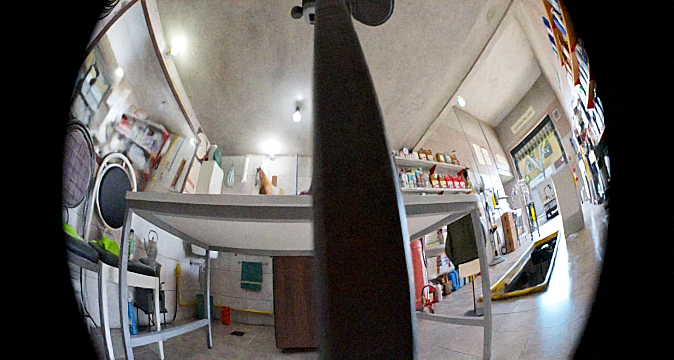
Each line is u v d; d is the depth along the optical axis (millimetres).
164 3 443
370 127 72
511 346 334
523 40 1762
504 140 4804
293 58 1350
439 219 863
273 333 1463
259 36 1101
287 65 1400
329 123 76
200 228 659
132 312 389
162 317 781
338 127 74
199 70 1153
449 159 3141
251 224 616
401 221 58
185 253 1408
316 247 59
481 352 471
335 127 74
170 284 1035
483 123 4914
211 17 802
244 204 448
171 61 902
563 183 776
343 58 93
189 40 862
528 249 1641
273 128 2078
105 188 299
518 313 520
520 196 4059
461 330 827
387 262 53
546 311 279
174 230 657
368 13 350
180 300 1144
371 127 72
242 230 690
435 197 588
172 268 1120
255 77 1433
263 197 464
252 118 1874
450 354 622
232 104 1632
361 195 62
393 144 2570
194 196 413
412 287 51
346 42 101
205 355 668
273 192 680
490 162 4007
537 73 2268
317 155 71
